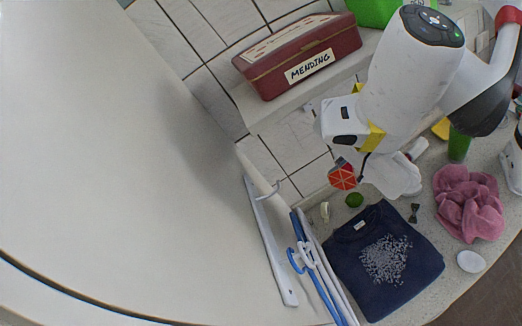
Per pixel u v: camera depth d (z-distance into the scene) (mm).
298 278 331
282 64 272
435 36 110
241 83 431
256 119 292
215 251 172
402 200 587
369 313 399
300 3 356
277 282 240
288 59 268
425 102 158
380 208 567
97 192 93
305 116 536
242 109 338
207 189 233
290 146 584
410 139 691
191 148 257
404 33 127
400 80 155
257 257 242
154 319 82
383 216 549
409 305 387
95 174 98
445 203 443
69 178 78
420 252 422
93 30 151
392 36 139
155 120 205
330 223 679
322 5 366
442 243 434
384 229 524
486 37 471
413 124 198
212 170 282
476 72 139
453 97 171
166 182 166
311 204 744
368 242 531
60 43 97
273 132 542
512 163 361
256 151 563
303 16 376
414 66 135
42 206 56
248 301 163
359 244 541
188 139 264
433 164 589
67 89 97
